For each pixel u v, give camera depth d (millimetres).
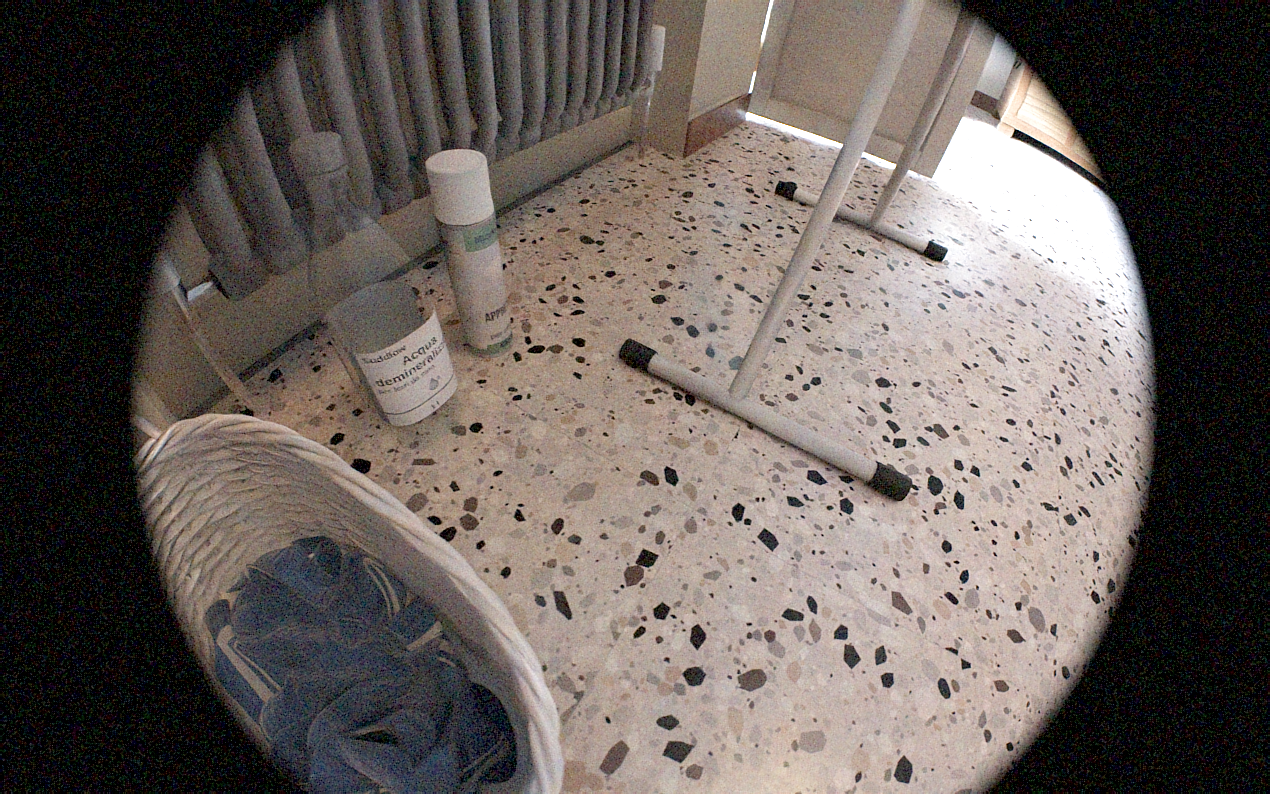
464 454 455
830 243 806
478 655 334
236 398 464
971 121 1700
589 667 346
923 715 340
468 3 407
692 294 662
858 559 427
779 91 1152
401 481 428
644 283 667
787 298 468
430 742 266
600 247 715
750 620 382
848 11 941
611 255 703
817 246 451
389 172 437
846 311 678
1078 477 520
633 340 549
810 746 323
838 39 996
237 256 334
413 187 485
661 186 873
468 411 489
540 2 469
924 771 311
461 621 292
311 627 301
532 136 604
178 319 333
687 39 803
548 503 431
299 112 319
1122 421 604
